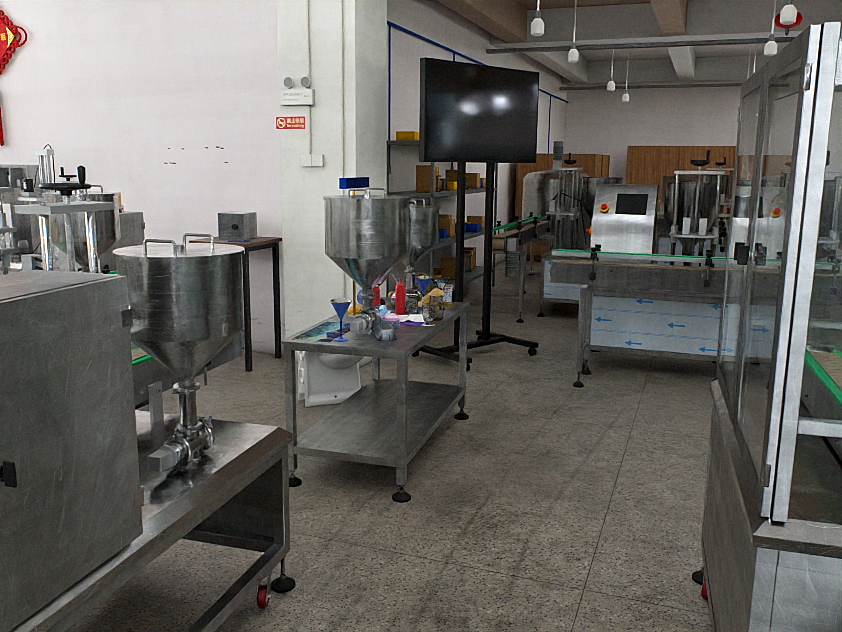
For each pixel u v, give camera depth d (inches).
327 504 137.98
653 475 152.42
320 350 139.17
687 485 147.84
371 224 137.88
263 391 204.98
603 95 637.53
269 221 236.71
